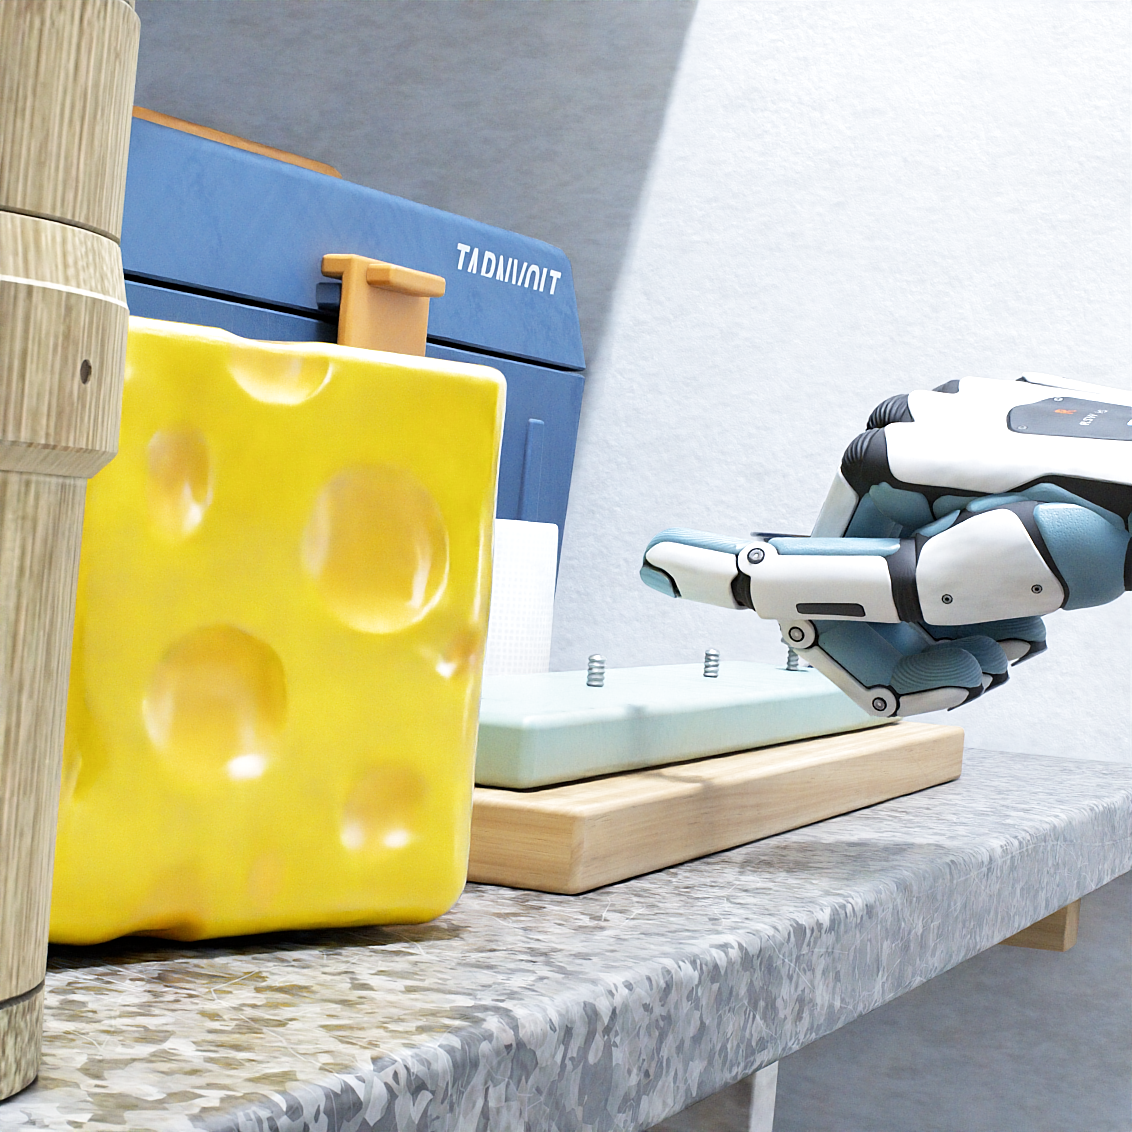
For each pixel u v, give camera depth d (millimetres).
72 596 303
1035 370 1016
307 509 412
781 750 699
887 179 1042
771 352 1060
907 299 1038
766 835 639
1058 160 1014
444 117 1121
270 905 413
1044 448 554
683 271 1076
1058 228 1013
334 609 418
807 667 929
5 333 275
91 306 289
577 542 1093
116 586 383
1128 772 948
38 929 300
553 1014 390
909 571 559
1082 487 547
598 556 1089
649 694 641
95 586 380
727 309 1068
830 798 695
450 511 436
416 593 433
